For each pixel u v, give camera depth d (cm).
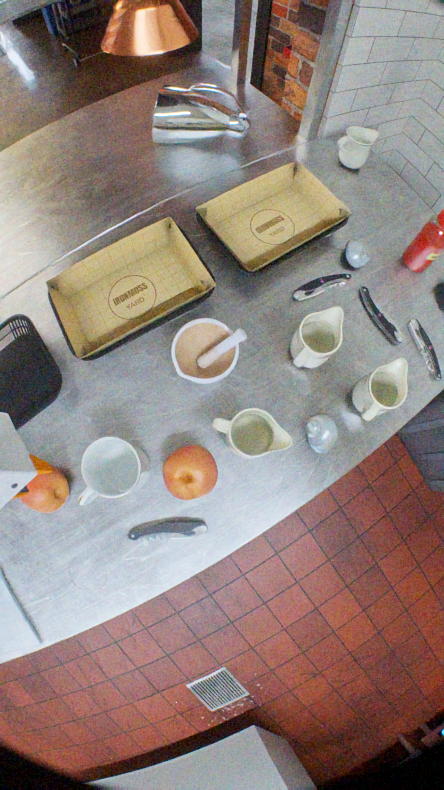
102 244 67.1
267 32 133.1
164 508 55.8
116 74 216.5
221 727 117.0
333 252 67.7
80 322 62.5
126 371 61.1
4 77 224.7
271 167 72.9
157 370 61.2
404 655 126.5
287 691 123.1
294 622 132.9
